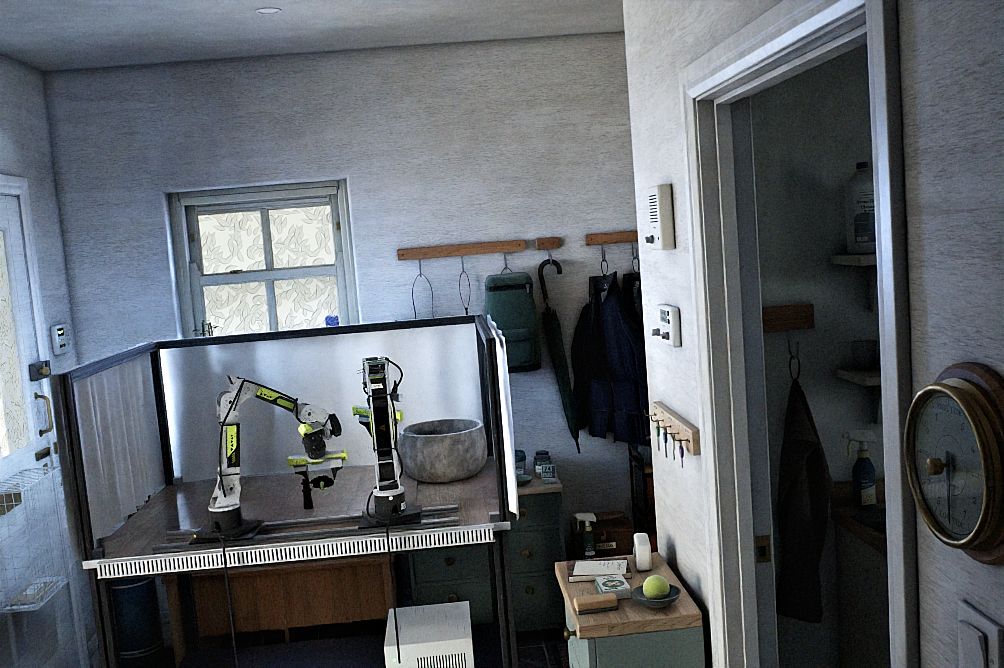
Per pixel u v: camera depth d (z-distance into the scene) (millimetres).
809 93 2695
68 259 4245
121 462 3323
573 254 4399
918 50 1129
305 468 3107
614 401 4331
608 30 4262
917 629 1251
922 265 1165
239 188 4355
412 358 3808
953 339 1107
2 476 3477
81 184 4218
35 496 3738
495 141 4326
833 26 1354
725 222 2094
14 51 3727
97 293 4268
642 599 2353
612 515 4305
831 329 2765
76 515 2837
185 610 3762
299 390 3775
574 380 4446
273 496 3447
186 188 4254
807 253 2739
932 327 1153
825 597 2843
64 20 3328
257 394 2950
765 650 2209
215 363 3748
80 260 4249
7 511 3463
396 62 4262
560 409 4464
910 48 1147
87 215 4233
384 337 3777
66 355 4169
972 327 1065
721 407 2146
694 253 2149
